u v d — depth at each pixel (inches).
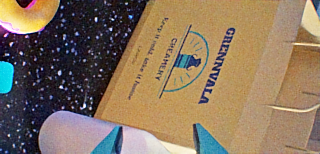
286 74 27.86
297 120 25.98
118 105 25.73
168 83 24.59
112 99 26.21
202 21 25.52
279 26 22.60
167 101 24.02
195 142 10.22
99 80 26.42
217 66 23.42
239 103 21.65
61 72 24.11
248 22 23.76
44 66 23.15
